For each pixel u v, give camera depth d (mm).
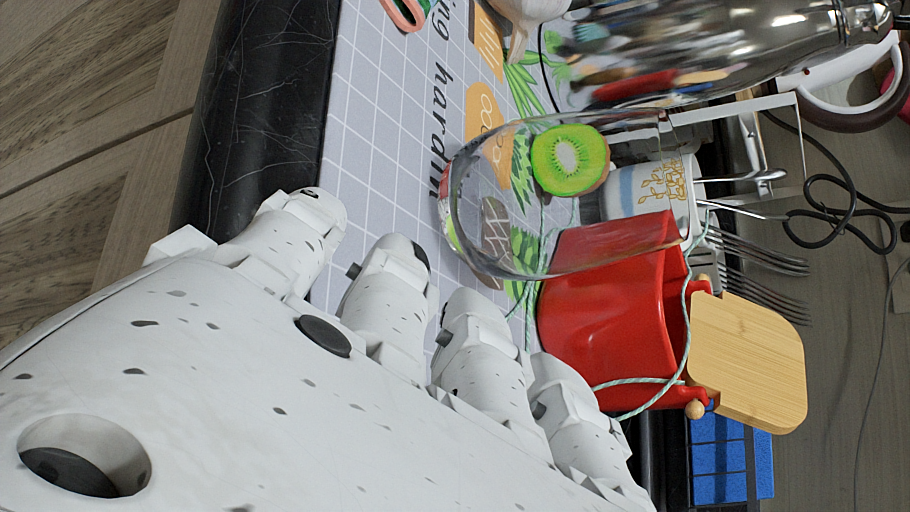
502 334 135
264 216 107
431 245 334
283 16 264
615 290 413
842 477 592
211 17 321
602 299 414
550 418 118
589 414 120
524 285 429
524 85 483
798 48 454
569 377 132
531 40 513
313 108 272
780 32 447
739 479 569
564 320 423
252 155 240
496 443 66
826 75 621
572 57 507
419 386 81
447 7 390
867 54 600
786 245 698
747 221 729
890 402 591
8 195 398
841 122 601
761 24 448
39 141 386
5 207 382
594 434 110
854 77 711
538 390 131
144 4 370
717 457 585
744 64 465
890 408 589
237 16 259
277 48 258
